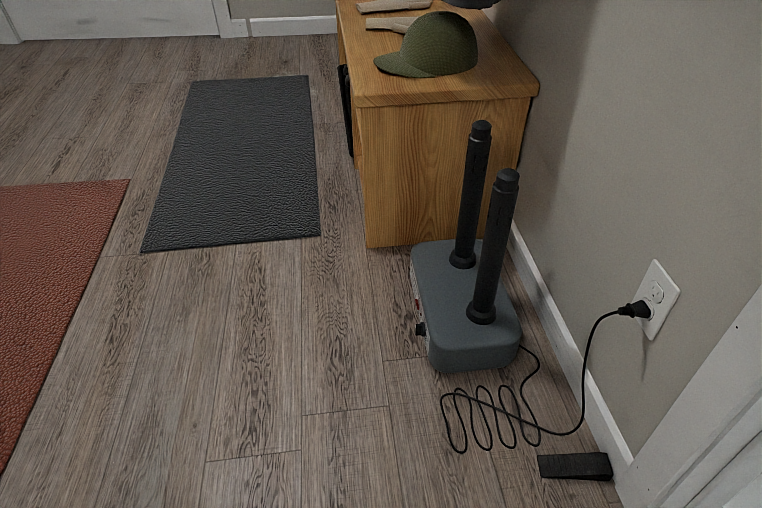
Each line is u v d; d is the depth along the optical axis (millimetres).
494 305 1092
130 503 920
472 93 1119
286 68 2305
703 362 675
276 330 1203
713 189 650
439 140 1206
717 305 661
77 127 1909
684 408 721
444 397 1070
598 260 944
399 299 1273
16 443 1006
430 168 1257
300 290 1297
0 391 1083
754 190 590
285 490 933
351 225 1488
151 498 926
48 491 939
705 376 673
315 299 1274
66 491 938
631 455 894
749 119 589
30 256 1385
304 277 1331
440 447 990
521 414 1041
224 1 2457
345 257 1387
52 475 960
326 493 928
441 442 997
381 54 1248
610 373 939
